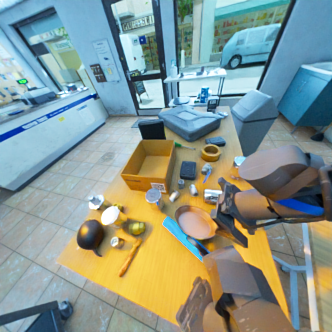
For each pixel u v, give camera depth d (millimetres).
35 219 1433
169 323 758
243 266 137
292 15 1574
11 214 1534
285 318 112
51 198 1636
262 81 2197
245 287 120
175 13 1873
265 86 2173
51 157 2146
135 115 3402
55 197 1639
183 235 365
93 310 842
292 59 1848
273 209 183
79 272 362
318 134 1707
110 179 1742
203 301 192
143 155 678
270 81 2105
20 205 1622
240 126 1332
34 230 1334
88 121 2774
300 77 1795
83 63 2730
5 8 2327
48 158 2104
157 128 640
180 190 520
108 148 2363
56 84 3474
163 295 305
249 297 123
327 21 1532
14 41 2777
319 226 355
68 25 2282
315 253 315
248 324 112
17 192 1813
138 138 2485
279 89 2152
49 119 2059
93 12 2055
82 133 2664
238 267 136
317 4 1466
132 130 2789
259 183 150
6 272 1080
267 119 1240
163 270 339
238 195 229
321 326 243
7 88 2752
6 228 1400
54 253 1138
